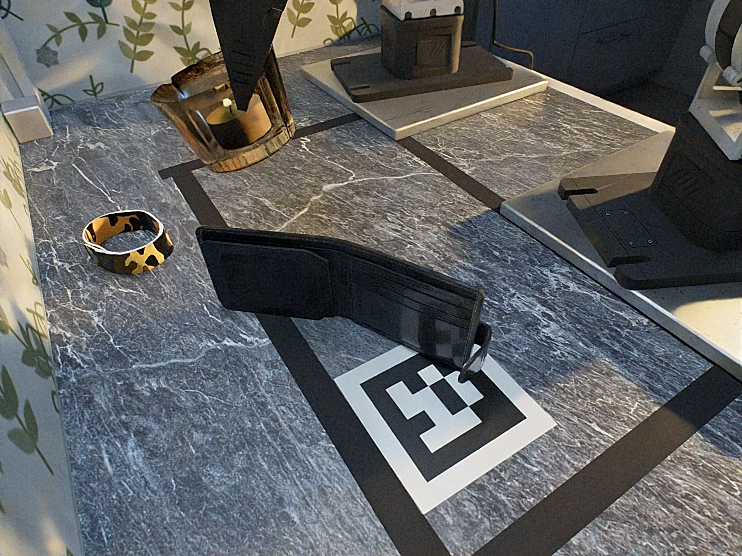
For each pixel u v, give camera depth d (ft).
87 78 1.975
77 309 1.133
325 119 1.833
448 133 1.719
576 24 6.505
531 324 1.055
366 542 0.744
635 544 0.730
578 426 0.875
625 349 0.998
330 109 1.897
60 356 1.032
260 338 1.051
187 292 1.164
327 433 0.880
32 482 0.679
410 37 1.788
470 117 1.807
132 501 0.801
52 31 1.825
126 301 1.148
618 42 7.210
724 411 0.888
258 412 0.917
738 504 0.768
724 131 1.007
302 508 0.784
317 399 0.933
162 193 1.490
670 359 0.976
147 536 0.761
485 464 0.828
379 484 0.808
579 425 0.876
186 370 0.994
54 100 1.958
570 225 1.238
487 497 0.788
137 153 1.683
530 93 1.920
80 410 0.932
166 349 1.036
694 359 0.974
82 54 1.918
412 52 1.827
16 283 1.009
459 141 1.673
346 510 0.780
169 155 1.665
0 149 1.427
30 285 1.105
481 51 2.107
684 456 0.828
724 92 1.104
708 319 0.994
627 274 1.053
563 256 1.203
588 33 6.739
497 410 0.903
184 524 0.772
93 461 0.855
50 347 1.045
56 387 0.965
